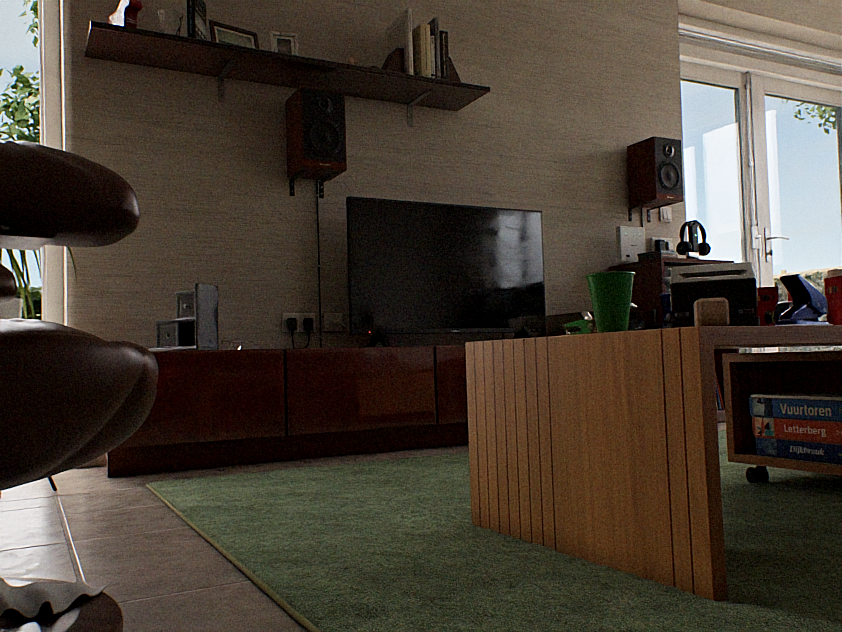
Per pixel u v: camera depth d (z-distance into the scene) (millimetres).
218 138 3081
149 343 2912
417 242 3250
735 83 4818
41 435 773
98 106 2883
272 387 2664
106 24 2638
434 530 1493
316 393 2736
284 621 1034
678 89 4274
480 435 1542
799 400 1811
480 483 1542
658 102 4200
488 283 3401
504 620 984
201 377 2556
